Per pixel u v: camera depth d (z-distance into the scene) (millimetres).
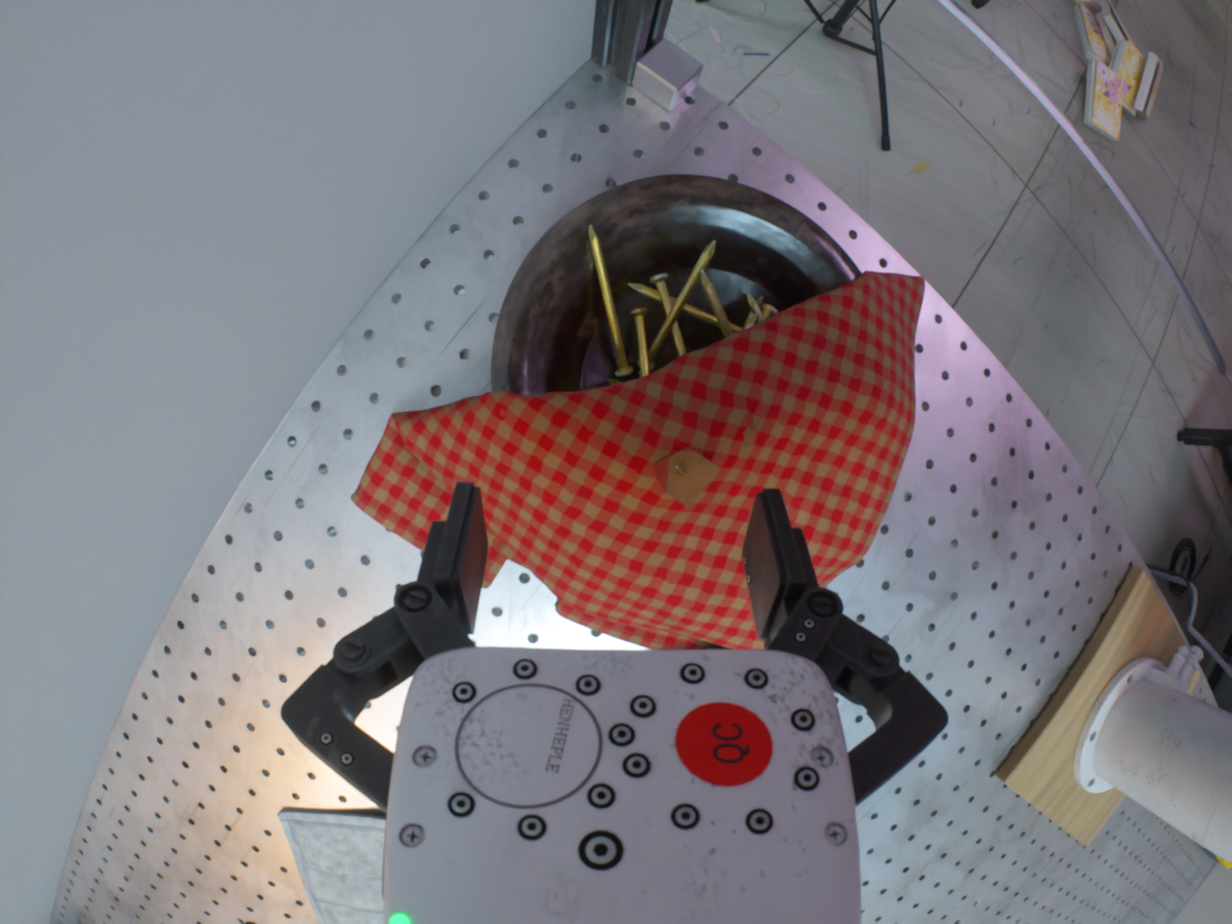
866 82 1089
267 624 332
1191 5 1158
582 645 342
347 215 238
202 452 257
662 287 297
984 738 365
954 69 1100
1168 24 1148
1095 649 356
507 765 112
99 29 74
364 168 222
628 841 99
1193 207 1169
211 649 328
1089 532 363
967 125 1108
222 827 333
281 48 131
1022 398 354
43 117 76
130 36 83
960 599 357
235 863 335
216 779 332
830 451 287
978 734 364
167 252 150
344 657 145
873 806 361
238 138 144
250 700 331
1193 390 1187
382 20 157
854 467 293
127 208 122
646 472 260
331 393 327
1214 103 1172
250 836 335
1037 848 379
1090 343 1150
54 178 91
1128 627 354
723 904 89
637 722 121
